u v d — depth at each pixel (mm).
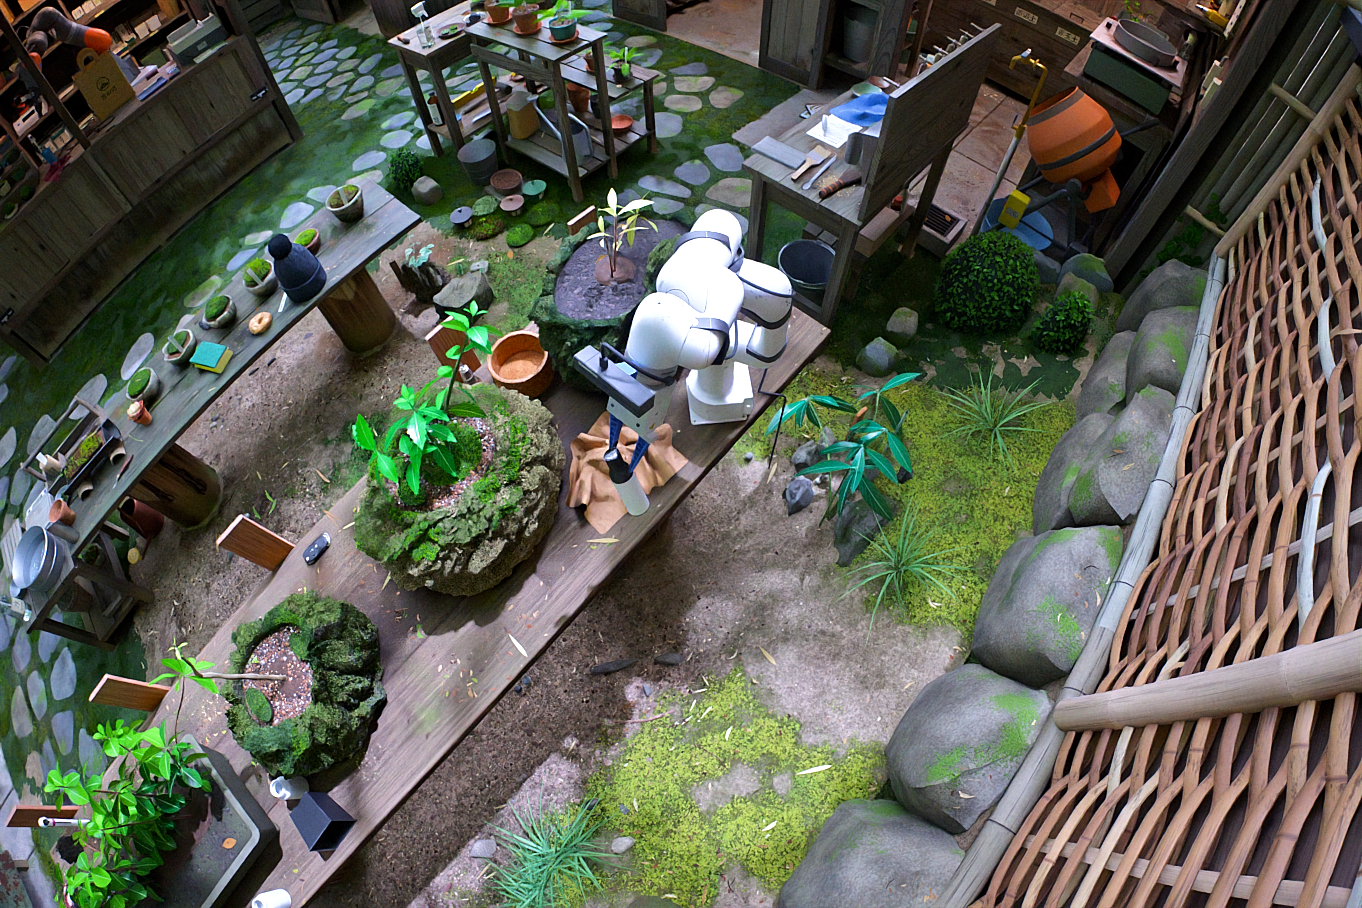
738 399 1305
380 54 3577
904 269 2516
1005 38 3019
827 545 1772
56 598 1337
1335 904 247
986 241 1987
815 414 1850
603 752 1483
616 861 1236
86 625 1586
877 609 1549
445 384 2216
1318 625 476
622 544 1232
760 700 1499
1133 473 1214
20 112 2083
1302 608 529
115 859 657
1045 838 729
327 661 932
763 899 1120
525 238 2546
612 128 2703
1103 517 1262
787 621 1642
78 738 1463
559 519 1254
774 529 1905
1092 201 2083
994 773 932
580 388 1375
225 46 2281
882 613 1533
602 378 764
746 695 1526
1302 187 1144
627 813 1327
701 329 760
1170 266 1571
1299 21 919
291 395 2194
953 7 3083
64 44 2225
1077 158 1910
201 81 2297
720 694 1556
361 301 2076
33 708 1476
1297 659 439
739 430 1357
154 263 2626
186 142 2436
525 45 2040
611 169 2711
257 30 4132
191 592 1791
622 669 1710
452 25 2235
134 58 2580
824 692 1442
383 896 1344
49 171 1859
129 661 1639
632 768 1422
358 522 1002
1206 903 374
